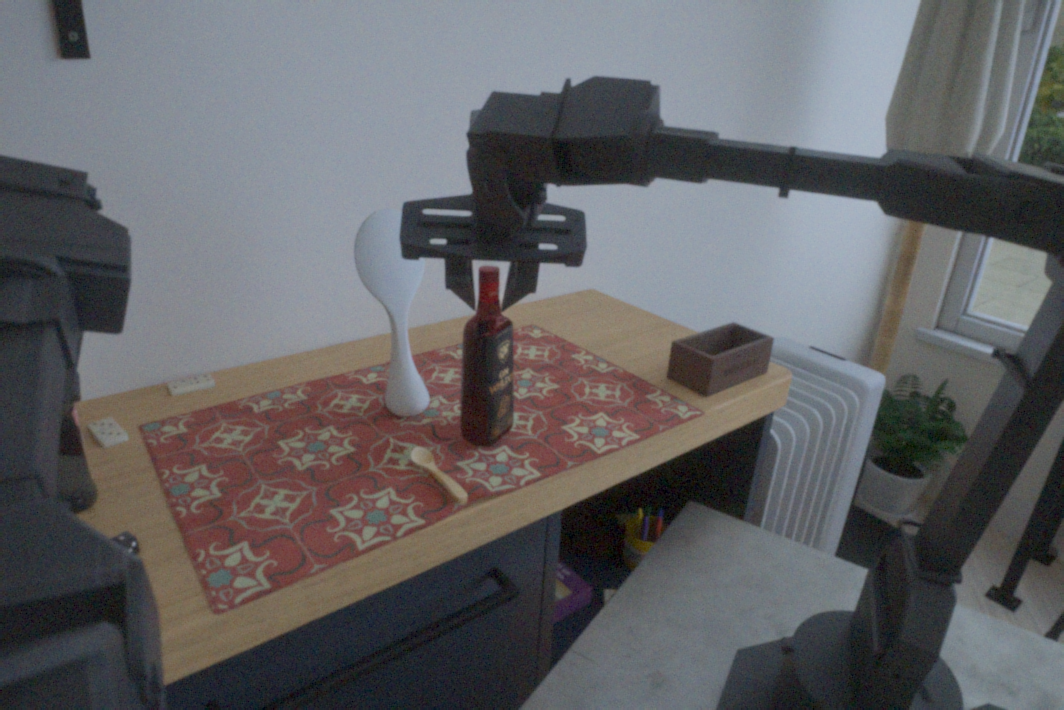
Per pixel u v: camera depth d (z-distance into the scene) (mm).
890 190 350
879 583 492
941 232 1756
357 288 881
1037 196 307
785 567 710
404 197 878
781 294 1554
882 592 483
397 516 562
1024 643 618
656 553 724
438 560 572
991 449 384
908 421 1792
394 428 693
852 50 1398
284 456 635
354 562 515
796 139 1380
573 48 959
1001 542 1731
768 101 1279
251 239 775
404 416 717
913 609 419
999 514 1771
